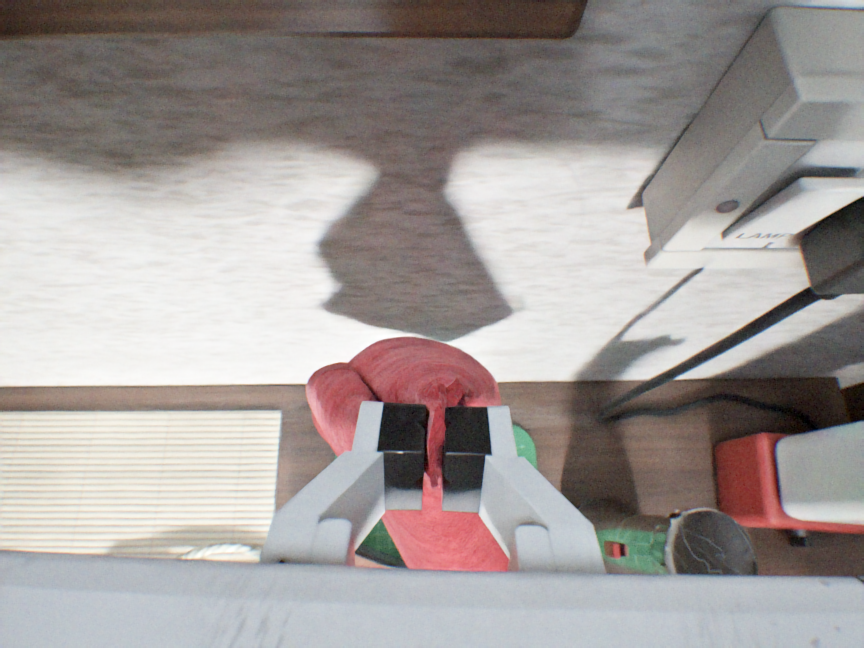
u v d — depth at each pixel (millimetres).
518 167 184
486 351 399
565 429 478
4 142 165
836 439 334
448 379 129
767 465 399
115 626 66
